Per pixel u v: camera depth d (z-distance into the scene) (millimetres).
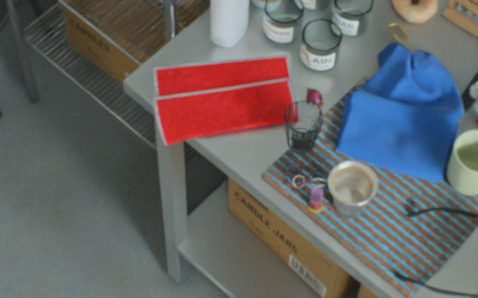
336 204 1782
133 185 2859
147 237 2781
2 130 2937
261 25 2016
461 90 1951
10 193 2837
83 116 2967
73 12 2377
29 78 2886
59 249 2756
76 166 2884
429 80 1930
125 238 2777
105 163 2891
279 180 1840
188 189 2857
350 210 1772
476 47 2003
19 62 3056
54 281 2709
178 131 1890
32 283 2705
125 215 2812
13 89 3008
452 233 1795
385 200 1825
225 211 2575
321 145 1878
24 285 2701
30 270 2723
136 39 2463
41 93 3003
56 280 2711
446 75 1944
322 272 2359
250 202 2430
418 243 1784
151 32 2474
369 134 1881
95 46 2616
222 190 2605
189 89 1934
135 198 2839
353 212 1781
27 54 2803
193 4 2519
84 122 2957
